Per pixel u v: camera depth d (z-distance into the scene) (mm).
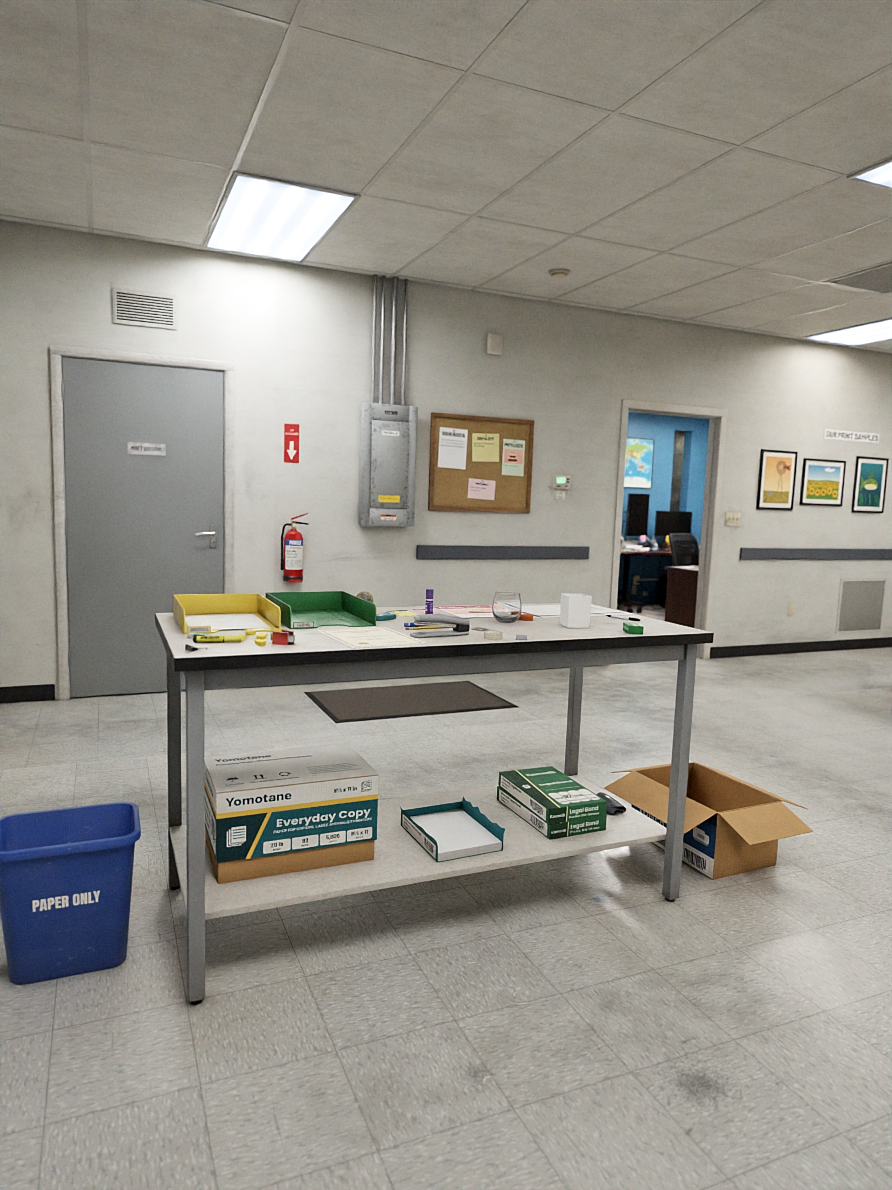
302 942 2266
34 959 2026
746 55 2546
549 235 4317
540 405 5820
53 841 2205
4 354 4438
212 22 2462
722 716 4888
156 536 4878
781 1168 1541
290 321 5036
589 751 4107
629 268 4869
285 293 5002
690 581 6966
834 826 3231
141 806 3201
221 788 2134
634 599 10327
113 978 2070
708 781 3152
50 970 2048
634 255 4613
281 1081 1726
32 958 2024
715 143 3166
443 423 5519
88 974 2084
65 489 4646
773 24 2379
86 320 4579
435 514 5596
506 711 4838
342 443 5267
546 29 2442
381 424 5250
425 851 2384
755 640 6951
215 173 3627
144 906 2433
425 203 3910
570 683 3076
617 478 6168
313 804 2217
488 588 5837
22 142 3367
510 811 2714
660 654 2428
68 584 4715
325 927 2349
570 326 5838
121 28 2511
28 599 4638
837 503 7125
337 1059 1800
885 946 2346
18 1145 1536
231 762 2342
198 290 4797
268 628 2232
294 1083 1722
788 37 2442
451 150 3308
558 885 2654
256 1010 1961
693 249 4471
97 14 2441
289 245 4603
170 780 2487
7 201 4073
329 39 2533
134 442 4760
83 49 2634
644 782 2998
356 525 5375
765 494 6773
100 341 4621
